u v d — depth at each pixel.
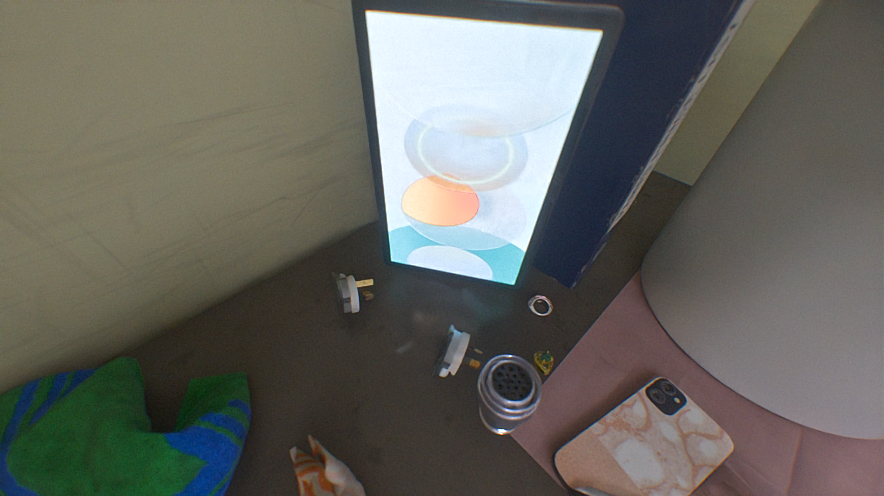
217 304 0.368
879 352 0.204
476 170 0.267
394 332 0.327
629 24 0.211
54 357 0.284
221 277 0.353
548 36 0.192
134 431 0.189
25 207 0.220
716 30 0.186
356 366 0.301
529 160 0.251
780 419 0.279
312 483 0.211
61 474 0.191
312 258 0.393
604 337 0.330
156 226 0.281
